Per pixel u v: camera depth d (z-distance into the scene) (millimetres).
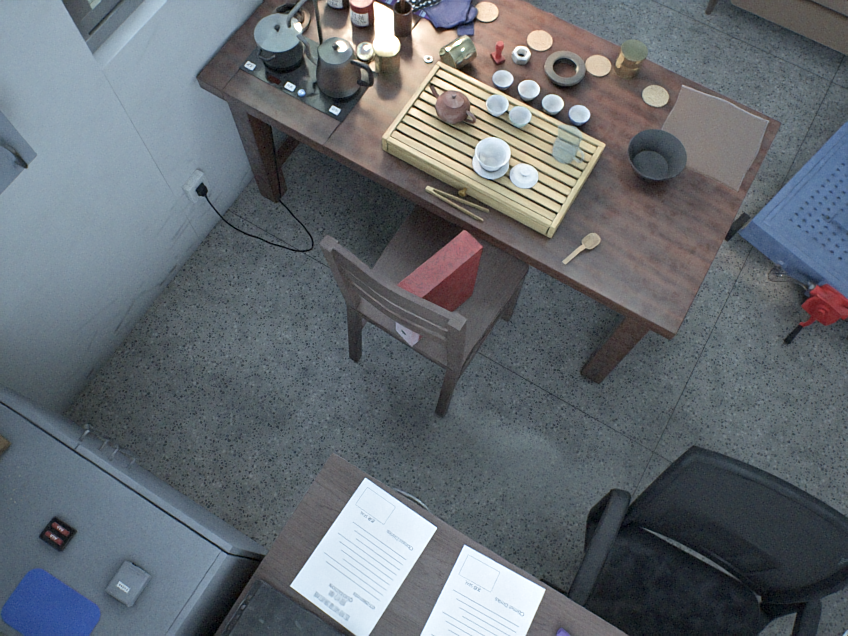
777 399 2648
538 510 2489
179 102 2256
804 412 2633
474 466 2538
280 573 1695
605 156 2159
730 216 2095
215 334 2692
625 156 2161
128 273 2482
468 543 1728
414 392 2629
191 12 2094
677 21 3270
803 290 2807
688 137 2189
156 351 2664
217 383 2625
